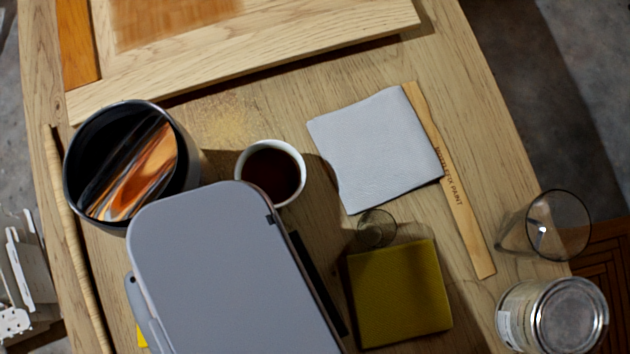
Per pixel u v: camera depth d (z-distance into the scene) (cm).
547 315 55.7
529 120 151.2
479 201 70.9
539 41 158.1
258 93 73.5
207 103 72.9
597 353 131.5
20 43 74.3
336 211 69.9
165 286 37.3
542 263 69.2
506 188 71.5
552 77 155.1
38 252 133.7
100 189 48.1
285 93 73.6
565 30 159.7
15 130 144.3
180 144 64.8
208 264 39.7
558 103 153.1
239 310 39.3
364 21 72.7
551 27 159.7
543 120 151.4
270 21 73.0
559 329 55.3
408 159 70.6
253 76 74.1
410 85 74.3
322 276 67.7
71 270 66.4
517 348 62.1
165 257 38.2
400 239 69.3
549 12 161.1
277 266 42.7
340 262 68.0
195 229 40.5
